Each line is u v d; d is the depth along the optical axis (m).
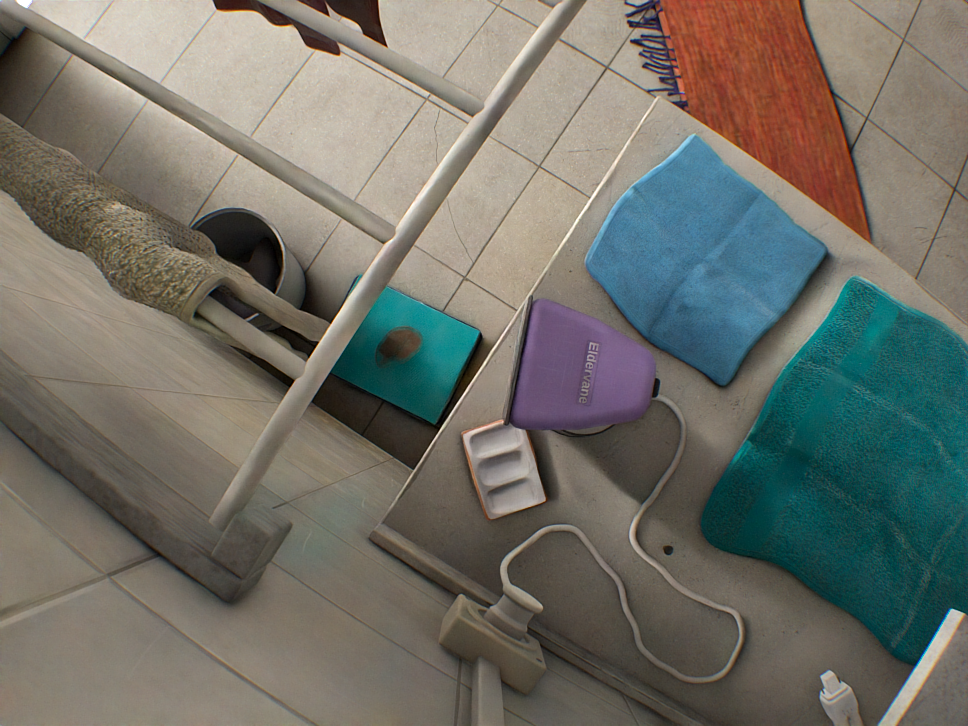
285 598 0.503
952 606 0.863
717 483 0.872
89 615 0.311
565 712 0.630
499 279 1.781
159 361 1.011
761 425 0.875
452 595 0.817
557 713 0.614
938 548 0.868
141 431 0.648
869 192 1.796
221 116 1.806
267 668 0.384
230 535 0.429
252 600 0.462
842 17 1.826
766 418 0.876
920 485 0.872
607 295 0.892
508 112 1.805
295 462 0.980
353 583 0.637
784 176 1.784
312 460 1.072
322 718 0.367
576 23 1.820
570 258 0.895
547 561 0.875
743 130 1.789
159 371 0.948
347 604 0.574
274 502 0.726
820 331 0.884
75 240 0.448
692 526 0.877
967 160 1.803
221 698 0.323
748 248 0.891
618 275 0.885
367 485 1.165
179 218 1.790
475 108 0.450
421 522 0.877
